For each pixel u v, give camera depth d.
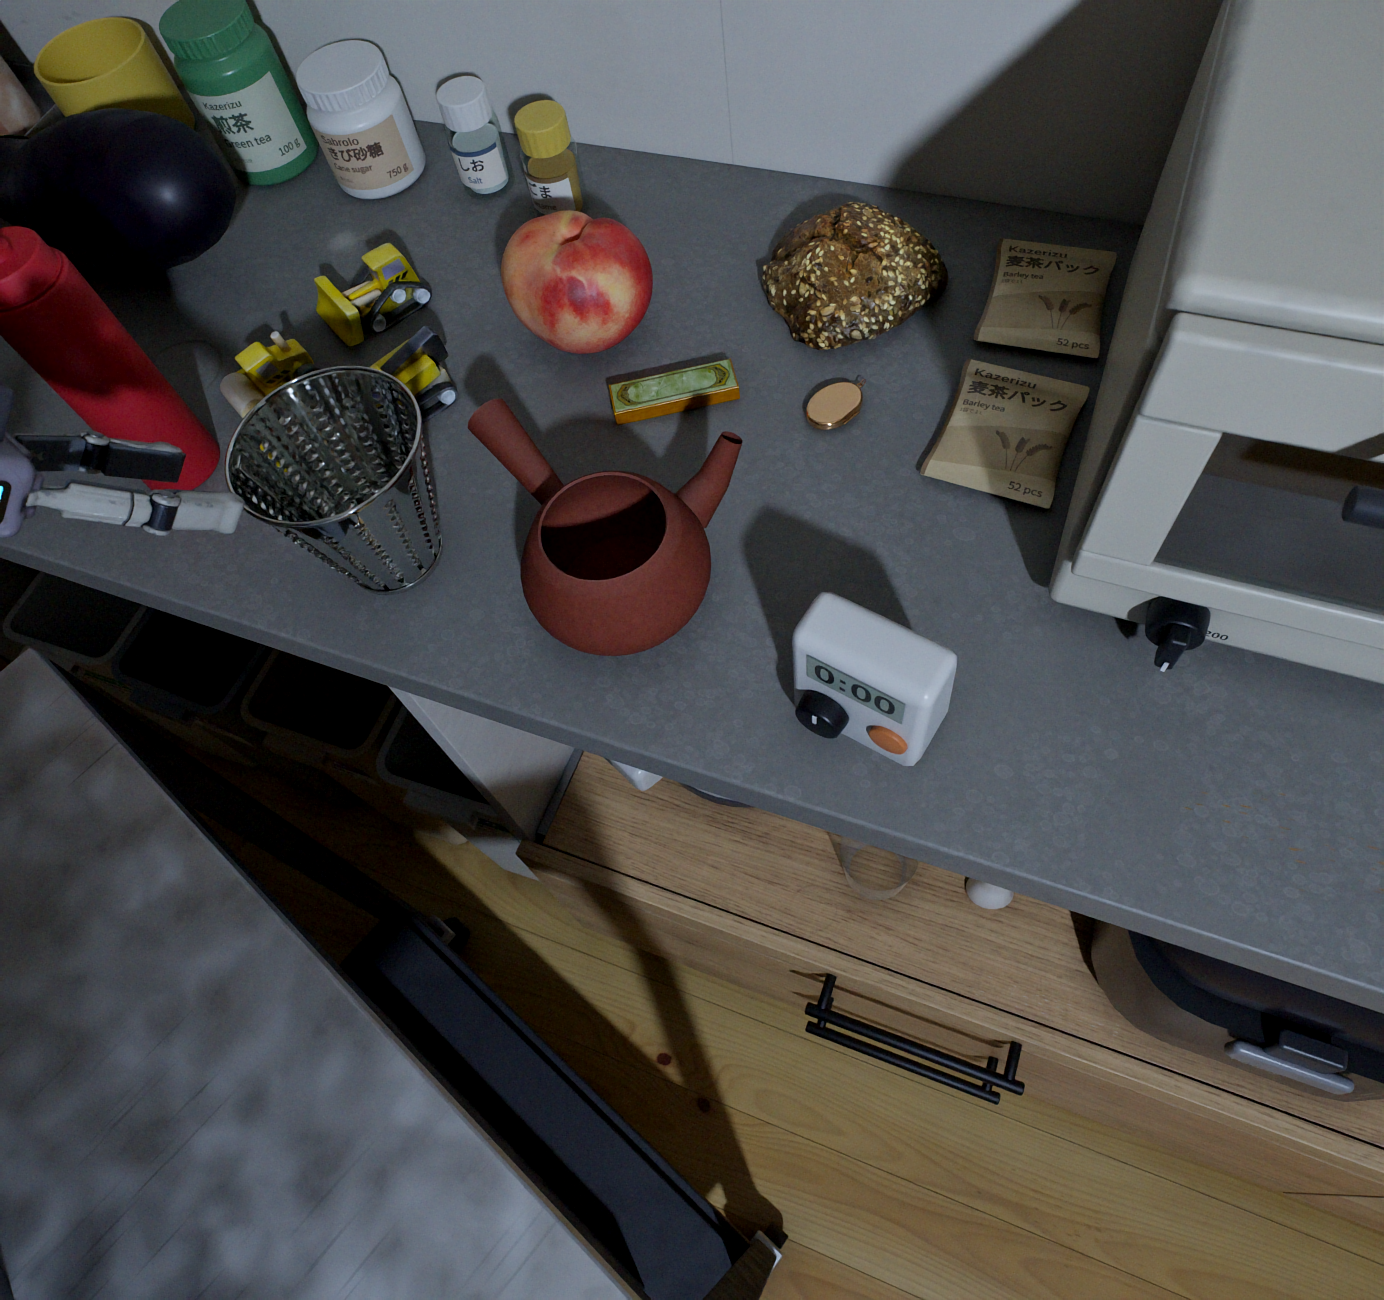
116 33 0.803
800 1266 1.144
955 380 0.610
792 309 0.639
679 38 0.665
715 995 1.297
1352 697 0.487
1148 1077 0.838
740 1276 0.731
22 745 0.592
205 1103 0.481
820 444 0.599
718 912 0.946
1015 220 0.670
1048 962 0.894
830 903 0.942
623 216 0.719
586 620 0.500
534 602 0.516
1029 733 0.497
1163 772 0.480
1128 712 0.496
